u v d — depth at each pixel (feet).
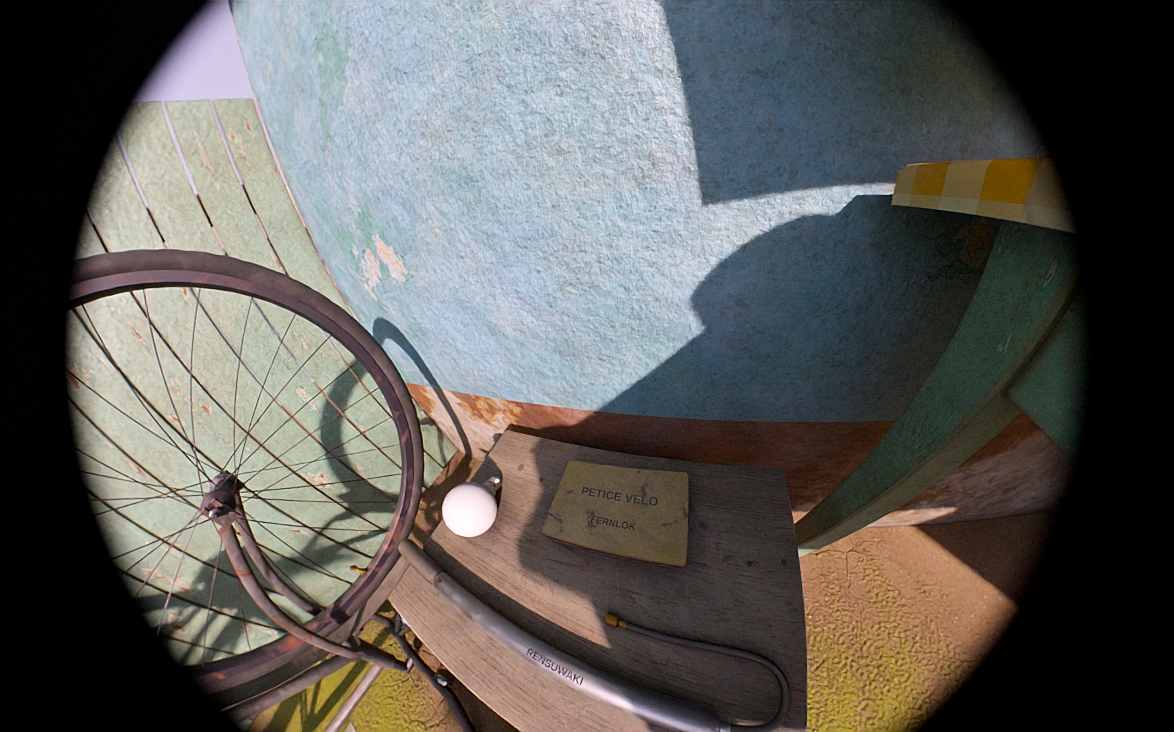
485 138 0.603
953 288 0.295
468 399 1.796
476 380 1.545
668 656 0.401
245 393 1.016
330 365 1.679
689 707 0.253
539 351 1.118
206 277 0.407
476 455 2.837
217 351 0.843
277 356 1.256
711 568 0.589
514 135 0.575
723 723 0.200
